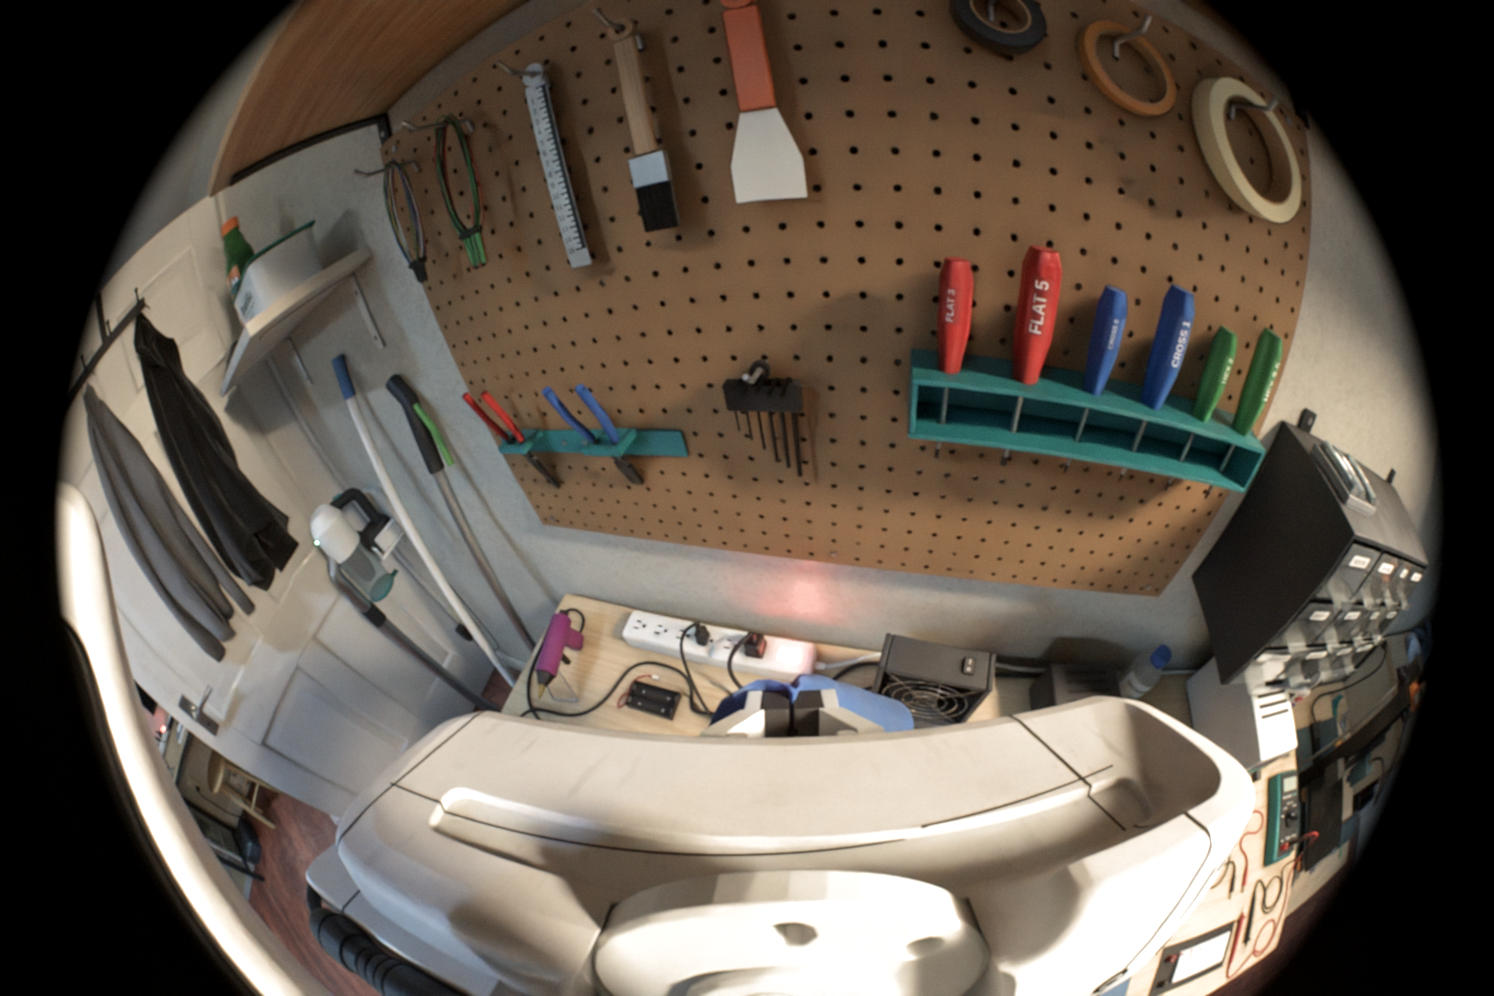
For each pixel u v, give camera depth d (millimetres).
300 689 704
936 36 117
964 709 460
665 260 281
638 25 141
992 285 229
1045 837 51
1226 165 65
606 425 364
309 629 764
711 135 204
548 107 182
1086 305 210
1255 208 68
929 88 147
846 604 576
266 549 607
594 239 277
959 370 253
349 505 913
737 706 152
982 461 331
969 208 198
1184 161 97
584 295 317
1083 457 244
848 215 227
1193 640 419
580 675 651
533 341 364
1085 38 66
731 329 339
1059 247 192
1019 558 393
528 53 153
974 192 205
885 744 90
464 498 678
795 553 486
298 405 663
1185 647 435
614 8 128
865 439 352
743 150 193
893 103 163
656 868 57
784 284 275
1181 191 115
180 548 315
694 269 282
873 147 189
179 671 293
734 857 61
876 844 61
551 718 599
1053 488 326
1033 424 273
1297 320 103
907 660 452
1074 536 350
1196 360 190
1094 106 109
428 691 1215
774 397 317
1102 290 197
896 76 148
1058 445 254
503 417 390
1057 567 384
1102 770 61
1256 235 92
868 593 546
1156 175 119
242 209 229
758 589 607
